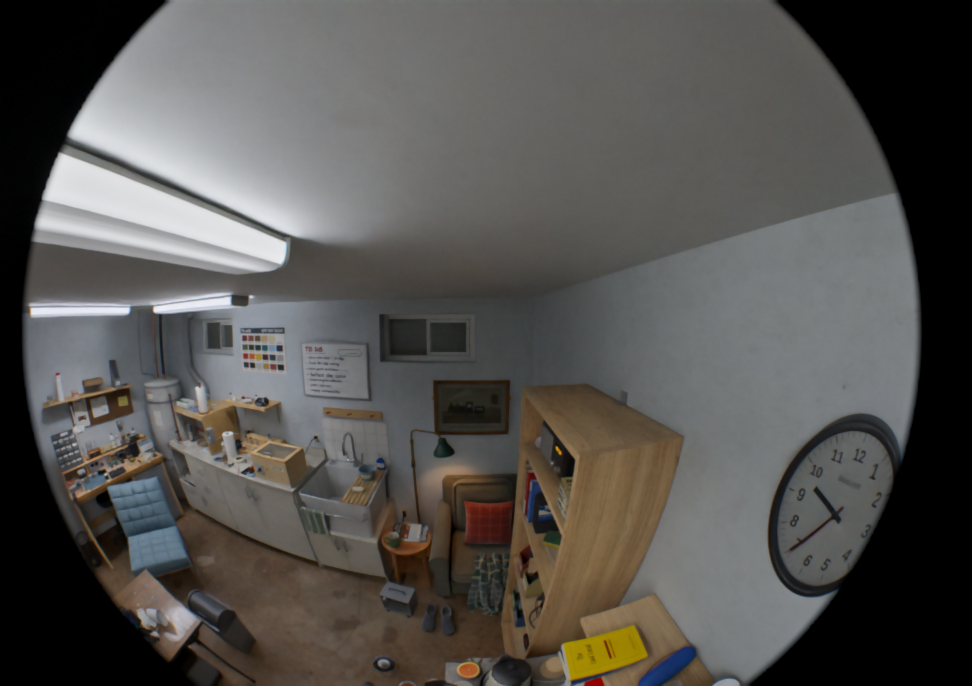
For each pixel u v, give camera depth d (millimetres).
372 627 1067
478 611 1326
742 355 350
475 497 1877
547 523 933
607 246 566
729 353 386
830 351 146
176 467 1513
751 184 180
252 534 1532
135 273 398
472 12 79
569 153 232
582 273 938
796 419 202
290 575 1353
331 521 1560
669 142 174
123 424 1135
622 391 816
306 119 157
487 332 2113
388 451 2132
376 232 494
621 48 89
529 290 1560
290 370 2097
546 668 399
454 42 104
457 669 431
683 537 401
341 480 2016
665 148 185
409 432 2134
